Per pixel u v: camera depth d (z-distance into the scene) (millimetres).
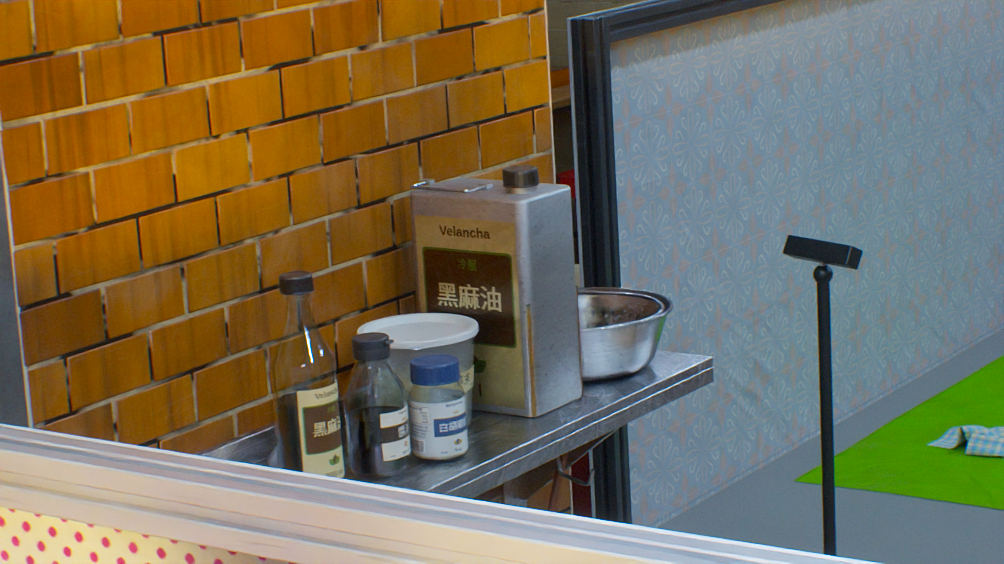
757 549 1237
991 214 4684
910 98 4327
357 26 2436
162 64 2203
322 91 2398
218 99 2271
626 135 3517
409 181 2531
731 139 3782
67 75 2103
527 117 2704
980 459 3928
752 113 3833
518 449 2348
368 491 1374
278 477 1410
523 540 1276
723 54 3739
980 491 3763
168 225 2228
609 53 3385
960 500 3725
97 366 2165
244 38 2294
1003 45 4667
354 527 1343
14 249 2070
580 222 3433
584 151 3401
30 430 1542
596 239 3423
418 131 2535
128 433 2206
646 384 2551
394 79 2494
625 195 3529
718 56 3726
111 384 2182
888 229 4293
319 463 2195
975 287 4647
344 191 2441
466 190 2447
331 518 1351
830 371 3296
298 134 2373
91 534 1528
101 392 2172
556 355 2463
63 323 2125
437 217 2456
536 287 2422
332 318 2443
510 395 2453
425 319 2473
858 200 4181
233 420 2329
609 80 3391
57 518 1543
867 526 3631
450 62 2573
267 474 1418
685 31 3635
